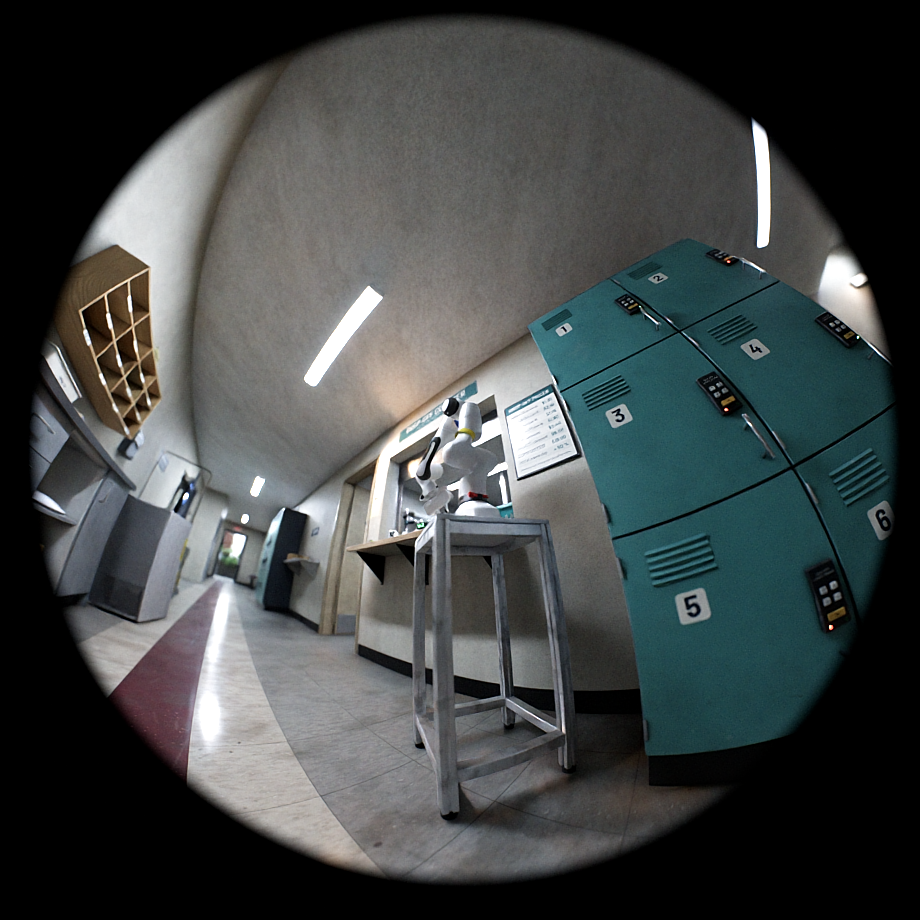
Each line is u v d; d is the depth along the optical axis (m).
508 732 0.529
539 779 0.284
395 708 0.710
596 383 0.726
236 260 1.047
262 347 1.711
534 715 0.475
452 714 0.345
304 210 0.930
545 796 0.224
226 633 1.123
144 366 0.801
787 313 0.304
